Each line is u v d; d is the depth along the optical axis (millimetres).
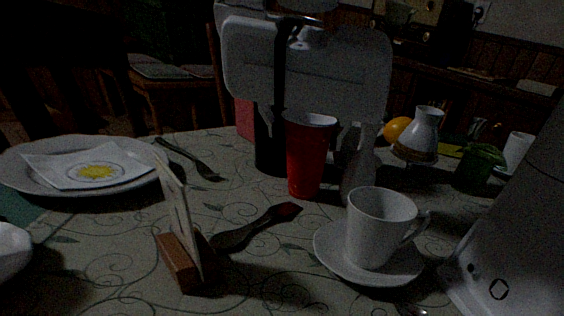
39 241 311
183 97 2097
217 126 2635
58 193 342
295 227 401
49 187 371
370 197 342
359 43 283
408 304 315
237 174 487
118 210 369
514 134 654
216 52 726
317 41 299
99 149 451
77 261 299
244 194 444
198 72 2094
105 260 305
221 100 800
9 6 451
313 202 458
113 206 374
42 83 2224
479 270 323
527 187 277
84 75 2358
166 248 287
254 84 338
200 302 285
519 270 282
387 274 342
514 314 292
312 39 295
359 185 427
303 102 342
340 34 290
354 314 303
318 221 421
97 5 2192
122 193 398
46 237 316
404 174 597
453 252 357
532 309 273
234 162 518
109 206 373
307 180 432
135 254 318
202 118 2562
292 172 429
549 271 264
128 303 271
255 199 438
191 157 507
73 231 330
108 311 262
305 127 372
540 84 1380
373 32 298
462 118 1546
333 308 305
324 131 382
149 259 316
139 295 280
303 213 430
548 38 1456
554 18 1412
